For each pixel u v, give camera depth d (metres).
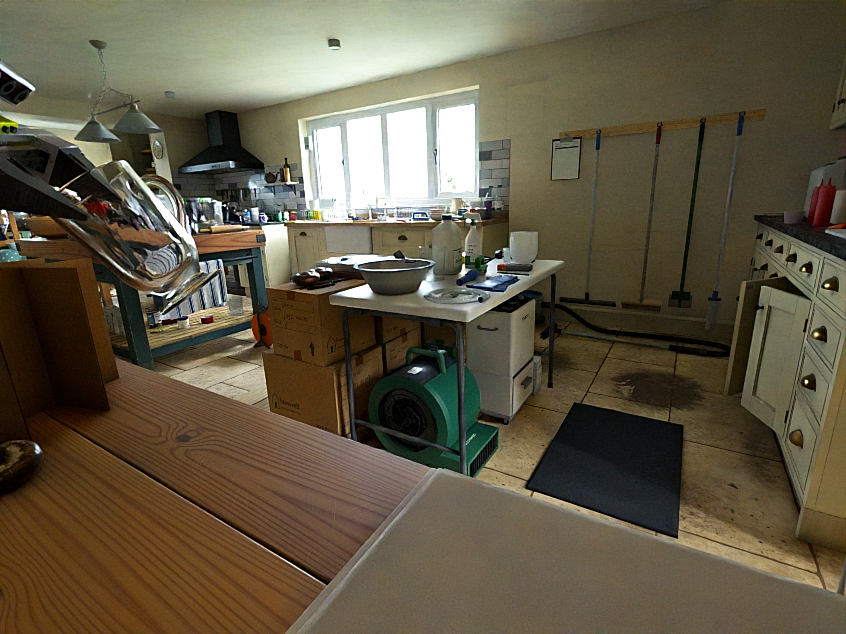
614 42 3.092
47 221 2.988
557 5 2.690
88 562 0.364
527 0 2.608
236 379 2.737
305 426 0.576
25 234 5.764
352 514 0.409
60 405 0.665
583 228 3.507
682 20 2.860
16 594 0.335
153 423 0.599
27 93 0.380
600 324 3.600
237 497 0.439
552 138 3.471
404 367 1.775
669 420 2.061
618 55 3.098
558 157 3.431
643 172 3.187
